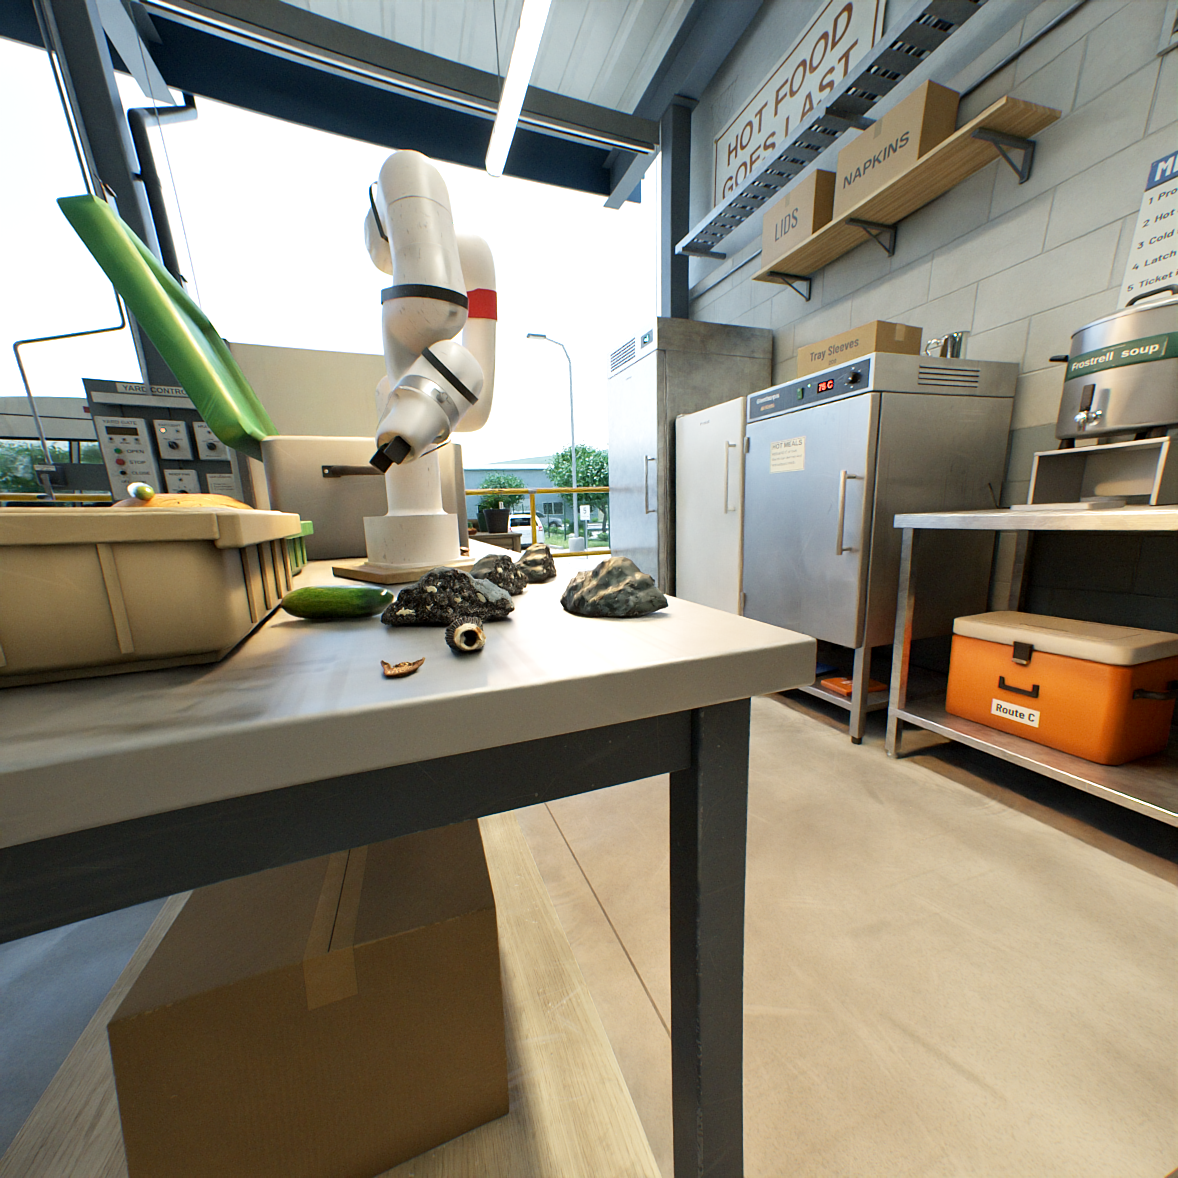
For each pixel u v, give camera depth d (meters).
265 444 1.051
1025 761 1.473
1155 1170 0.773
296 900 0.627
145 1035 0.508
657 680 0.302
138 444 2.749
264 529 0.382
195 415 2.872
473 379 0.603
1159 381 1.407
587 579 0.460
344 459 1.101
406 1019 0.593
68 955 1.174
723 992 0.409
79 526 0.282
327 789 0.283
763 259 2.769
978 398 1.897
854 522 1.827
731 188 3.444
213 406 1.001
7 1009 1.066
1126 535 1.746
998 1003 0.984
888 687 2.156
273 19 2.899
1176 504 1.454
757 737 2.087
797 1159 0.765
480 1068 0.636
